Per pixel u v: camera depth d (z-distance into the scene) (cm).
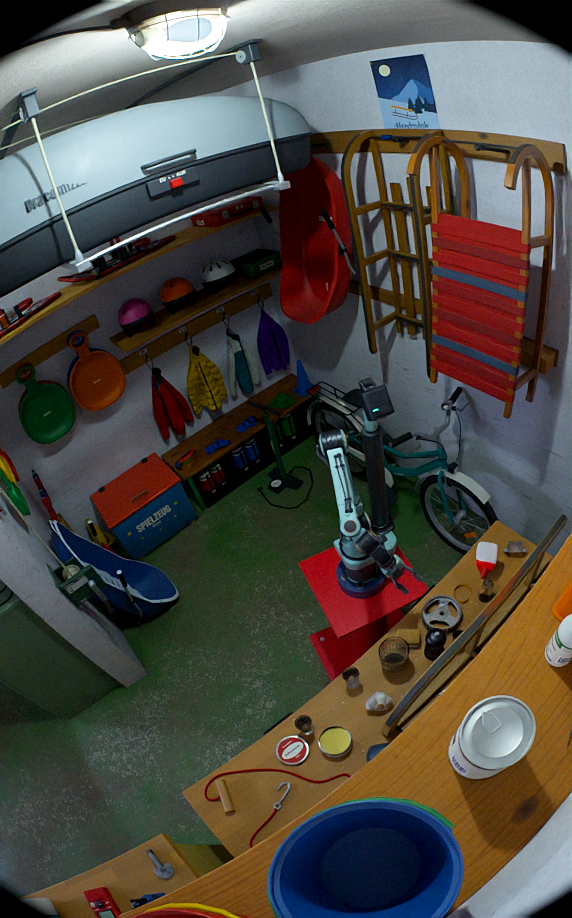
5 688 214.2
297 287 217.1
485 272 123.2
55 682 180.9
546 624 51.3
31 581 147.8
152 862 77.4
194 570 257.4
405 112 127.3
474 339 140.8
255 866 36.8
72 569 171.9
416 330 204.5
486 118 105.8
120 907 65.9
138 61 71.5
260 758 106.0
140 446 275.7
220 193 112.3
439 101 113.5
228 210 205.5
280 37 80.4
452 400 196.3
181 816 156.0
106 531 286.9
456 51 91.2
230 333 267.1
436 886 26.4
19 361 200.3
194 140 96.3
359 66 122.9
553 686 45.0
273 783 100.1
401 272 188.8
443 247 130.5
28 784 168.2
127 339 221.5
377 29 77.4
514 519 220.6
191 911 24.4
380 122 139.1
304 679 199.3
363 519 131.4
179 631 229.9
